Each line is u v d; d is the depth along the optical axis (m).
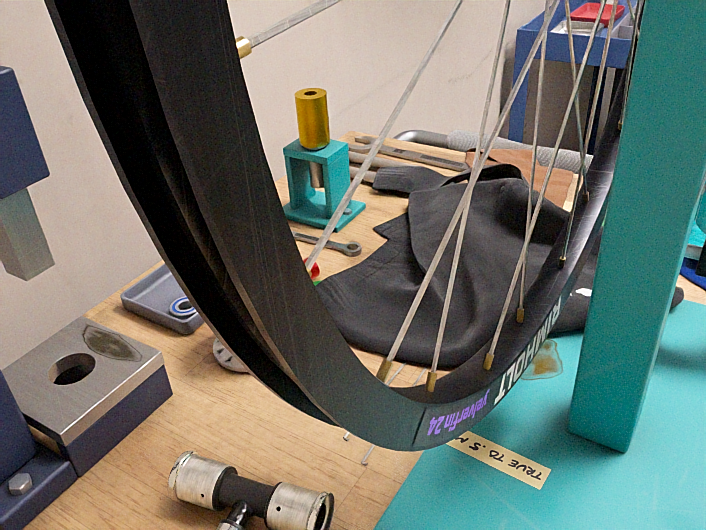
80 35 0.105
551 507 0.395
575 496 0.400
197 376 0.524
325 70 0.899
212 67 0.106
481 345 0.505
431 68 1.178
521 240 0.652
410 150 0.848
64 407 0.441
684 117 0.301
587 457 0.423
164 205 0.130
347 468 0.442
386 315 0.568
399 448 0.229
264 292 0.134
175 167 0.125
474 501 0.401
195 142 0.106
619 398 0.402
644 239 0.341
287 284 0.142
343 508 0.416
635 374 0.387
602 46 1.343
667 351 0.500
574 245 0.451
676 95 0.298
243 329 0.164
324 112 0.653
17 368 0.476
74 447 0.435
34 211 0.403
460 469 0.421
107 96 0.112
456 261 0.279
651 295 0.355
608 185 0.478
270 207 0.129
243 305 0.156
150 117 0.117
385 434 0.215
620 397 0.401
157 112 0.117
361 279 0.611
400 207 0.728
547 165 0.832
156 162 0.123
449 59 1.233
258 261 0.130
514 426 0.448
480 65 1.372
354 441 0.460
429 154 0.835
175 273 0.139
